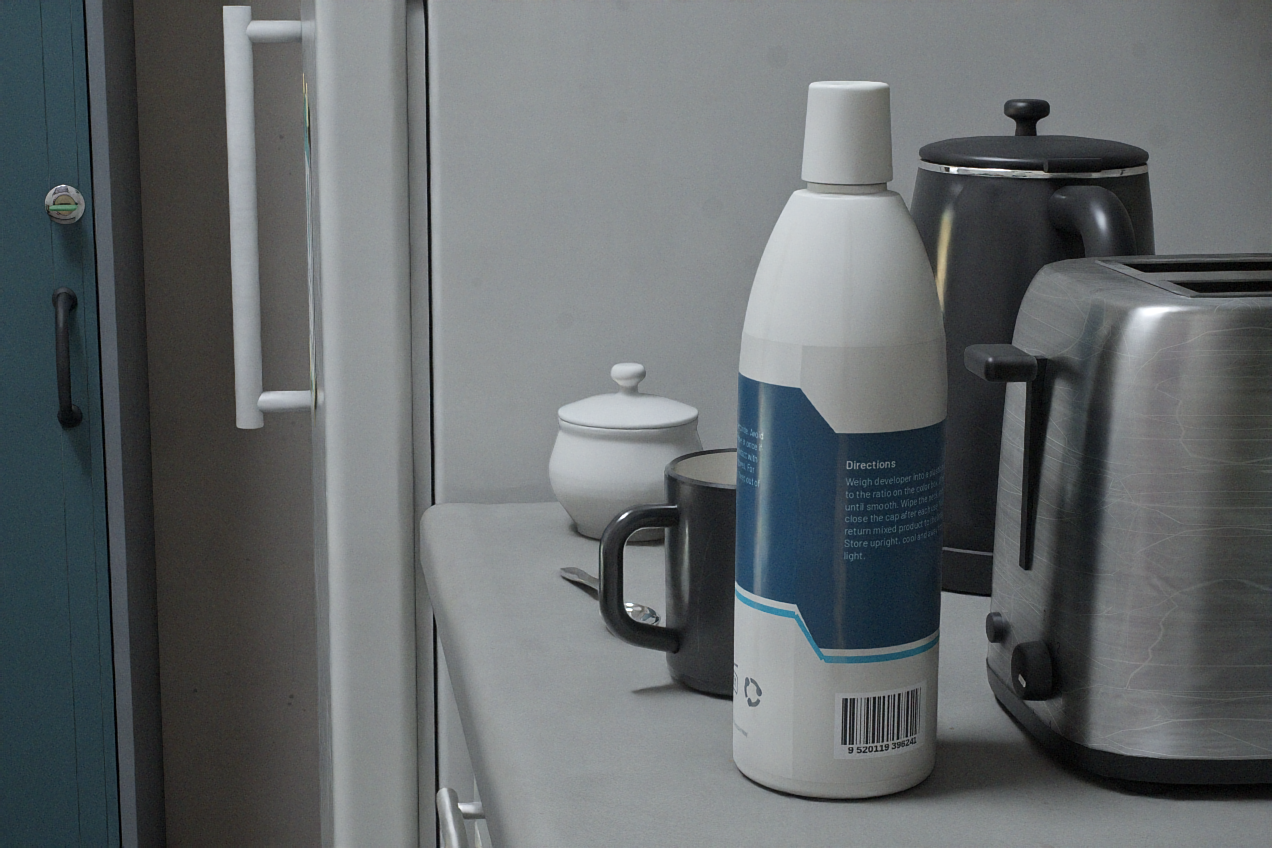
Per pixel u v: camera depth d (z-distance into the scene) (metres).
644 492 1.243
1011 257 1.149
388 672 1.380
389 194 1.323
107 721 2.024
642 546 1.255
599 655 1.061
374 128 1.314
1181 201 1.399
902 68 1.355
